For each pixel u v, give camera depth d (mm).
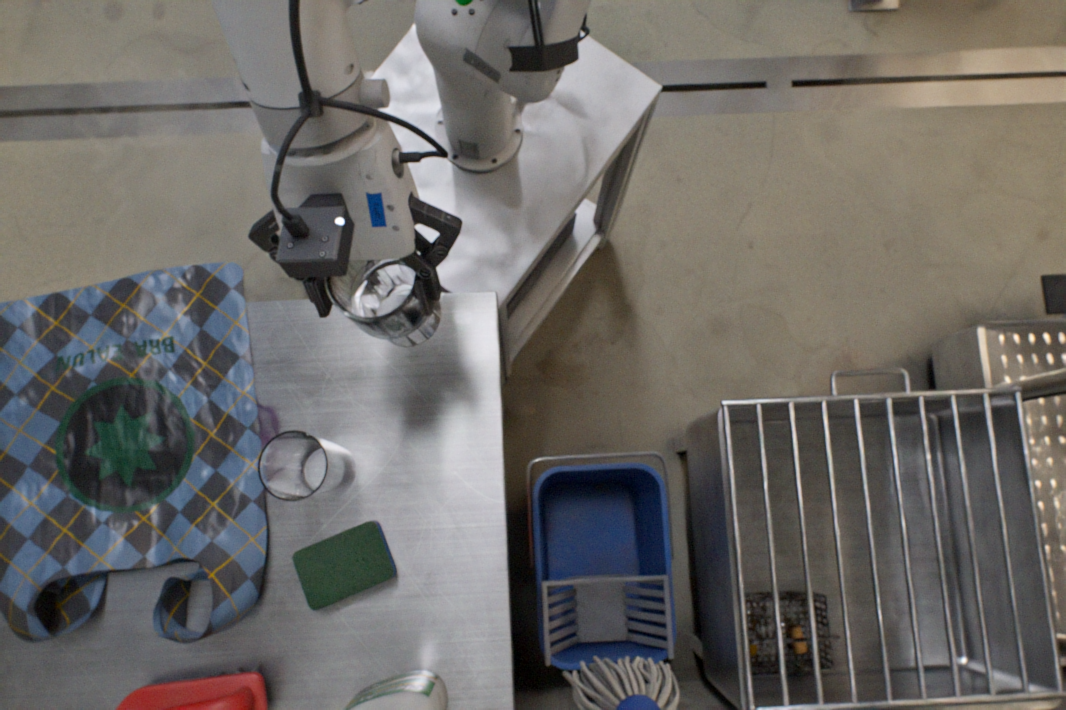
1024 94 1944
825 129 1923
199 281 939
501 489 906
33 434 893
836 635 1374
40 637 841
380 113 508
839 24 1967
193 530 867
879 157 1913
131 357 915
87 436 903
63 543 865
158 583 885
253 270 1847
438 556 893
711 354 1831
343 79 508
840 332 1843
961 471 1286
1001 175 1910
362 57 1936
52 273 1840
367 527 866
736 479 1539
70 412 902
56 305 929
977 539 1444
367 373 925
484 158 1142
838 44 1959
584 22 1229
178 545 863
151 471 898
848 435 1556
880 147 1917
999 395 1317
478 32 851
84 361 902
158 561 870
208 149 1893
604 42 1951
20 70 1919
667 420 1805
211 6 1952
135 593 883
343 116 520
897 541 1525
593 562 1748
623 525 1761
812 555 1519
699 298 1851
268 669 872
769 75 1943
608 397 1811
